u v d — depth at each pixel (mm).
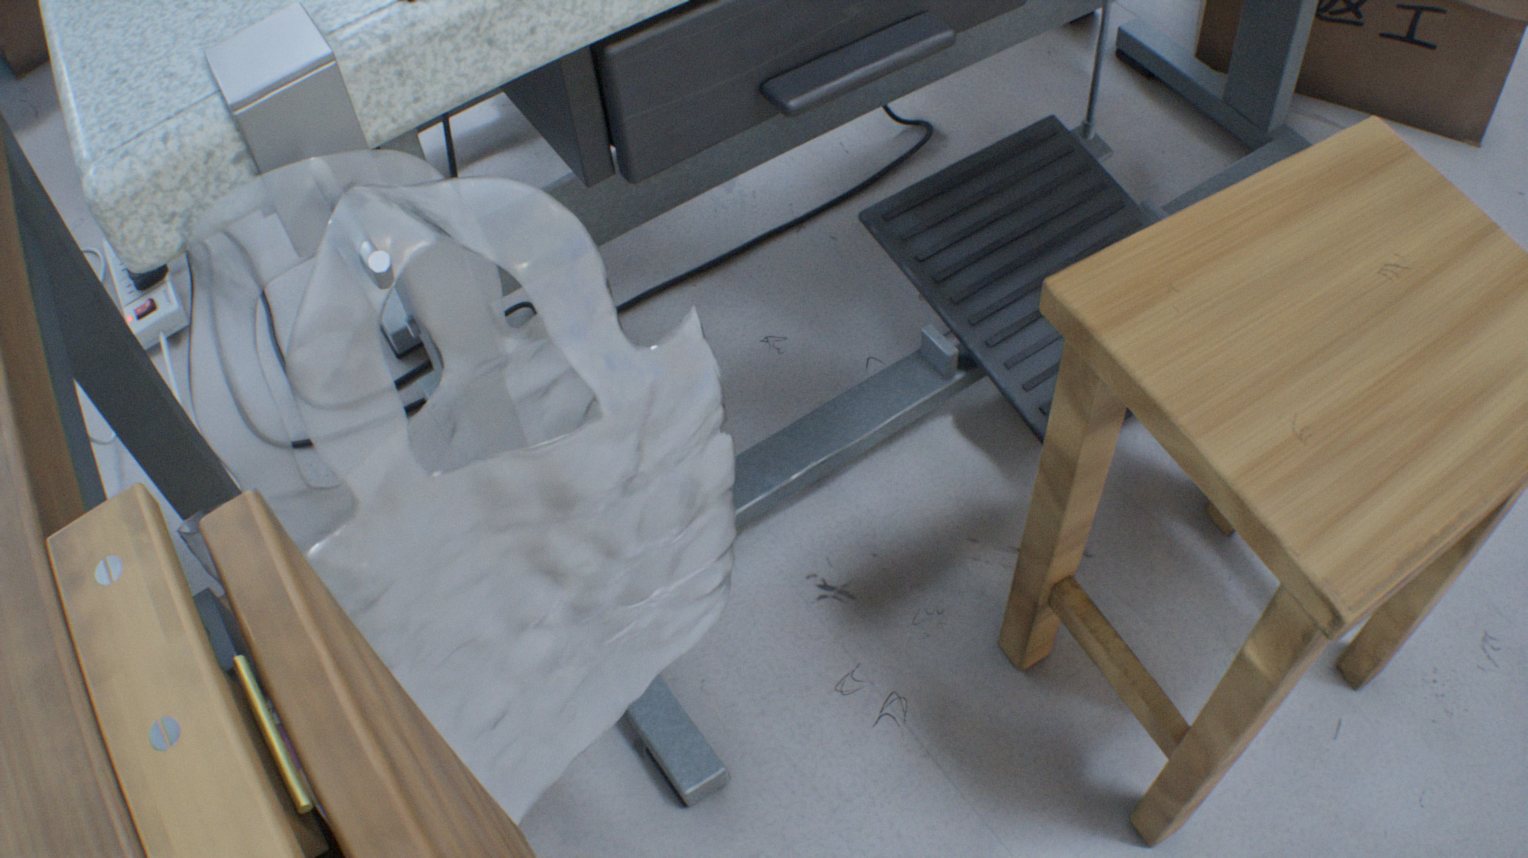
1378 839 884
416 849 224
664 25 371
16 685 221
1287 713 958
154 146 291
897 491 1110
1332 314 629
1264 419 592
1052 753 957
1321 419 590
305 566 294
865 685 1003
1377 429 584
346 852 224
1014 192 1145
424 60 323
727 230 1309
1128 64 1445
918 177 1342
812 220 1311
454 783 348
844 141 1383
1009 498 1099
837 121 990
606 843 934
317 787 232
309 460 1166
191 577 1093
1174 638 1008
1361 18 1277
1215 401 600
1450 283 639
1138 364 616
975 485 1109
